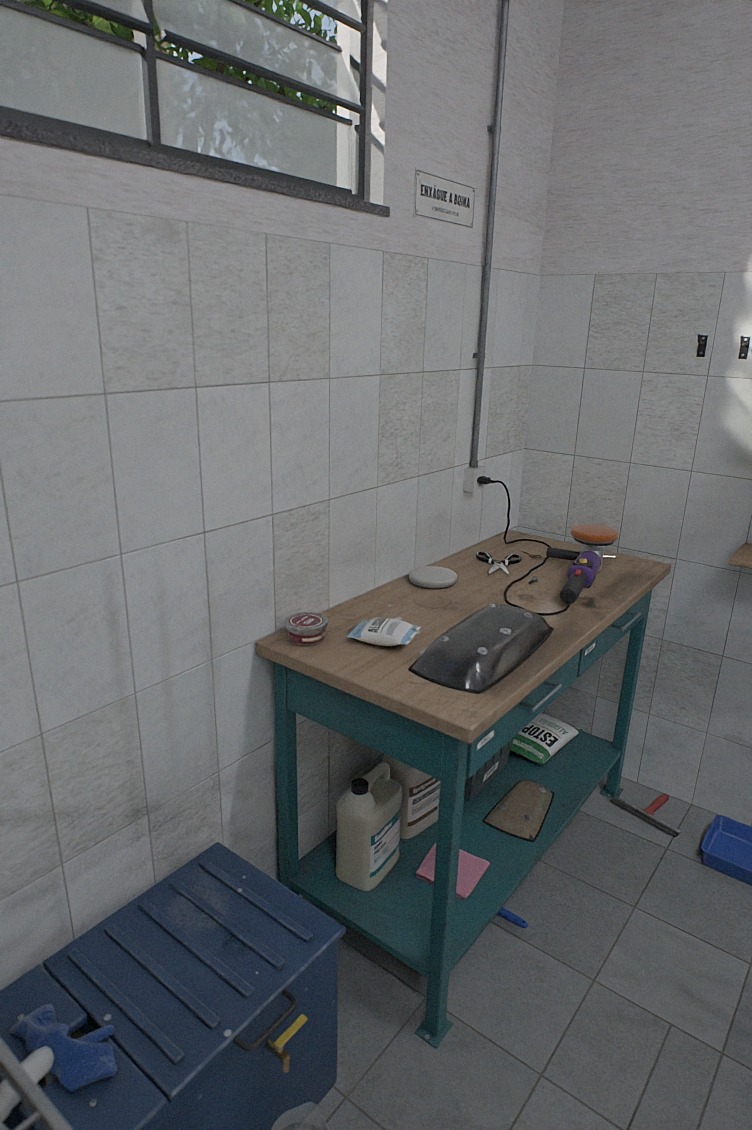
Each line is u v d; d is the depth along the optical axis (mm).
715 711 2406
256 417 1529
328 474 1760
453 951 1692
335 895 1851
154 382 1309
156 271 1262
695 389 2195
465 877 1905
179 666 1512
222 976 1318
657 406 2278
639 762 2631
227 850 1643
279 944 1397
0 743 1224
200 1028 1225
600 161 2204
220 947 1387
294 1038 1385
